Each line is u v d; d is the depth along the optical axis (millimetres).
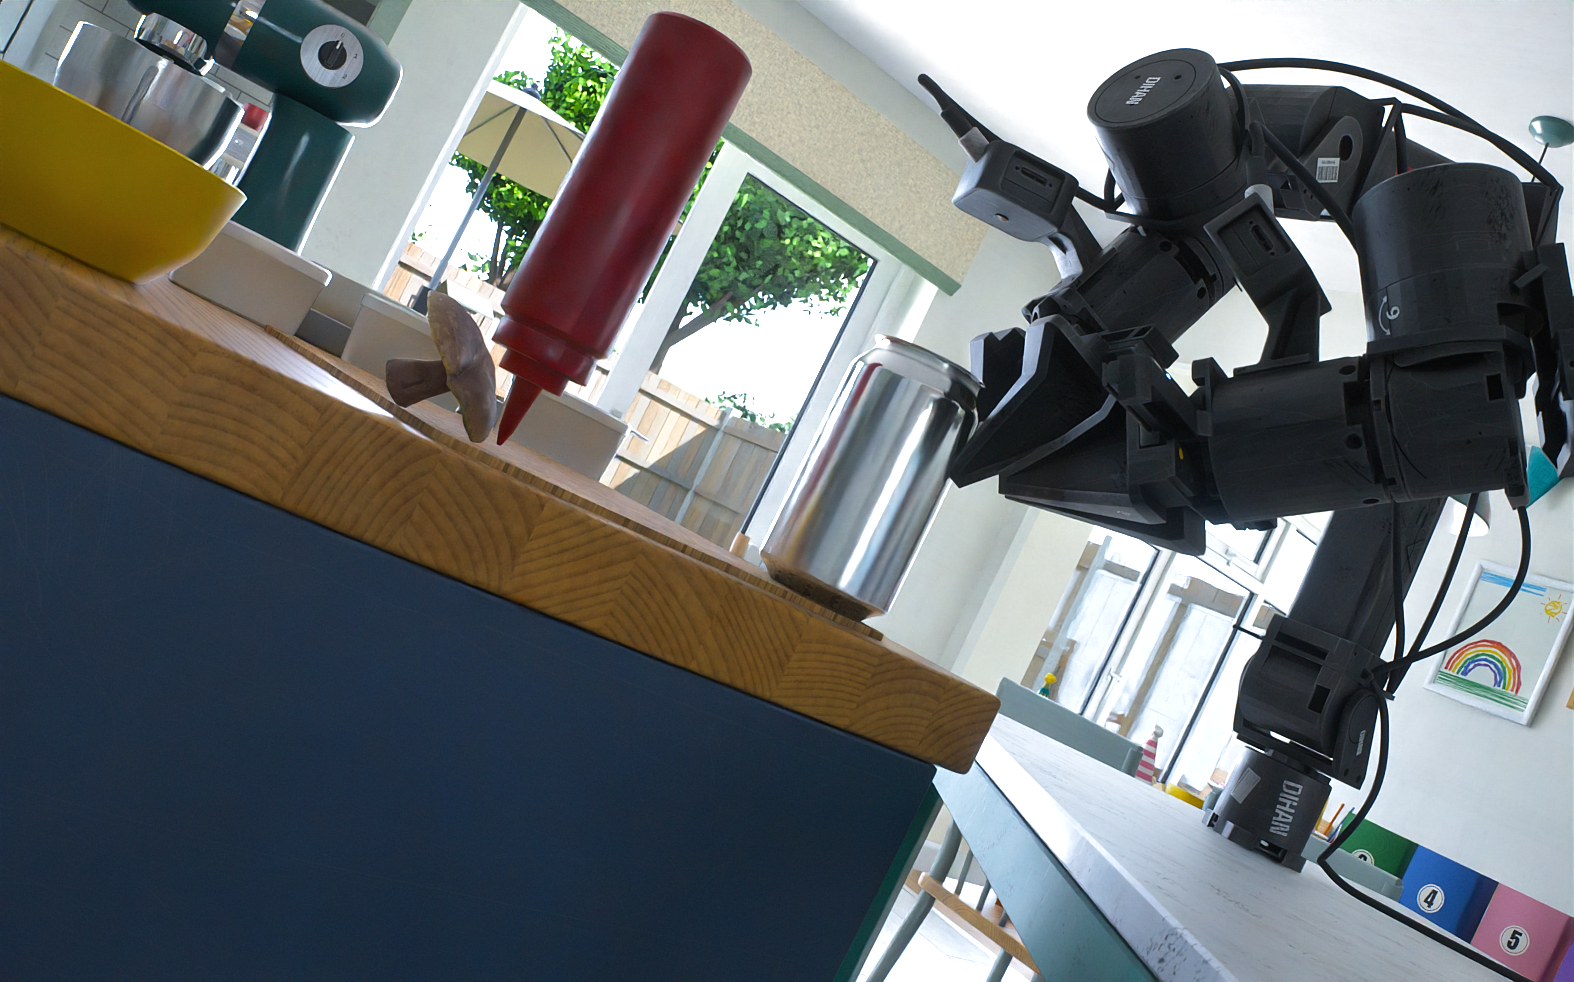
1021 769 594
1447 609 3338
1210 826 821
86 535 365
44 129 401
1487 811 3050
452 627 434
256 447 387
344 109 1418
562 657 459
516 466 455
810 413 4428
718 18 3684
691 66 555
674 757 494
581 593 457
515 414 571
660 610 476
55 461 357
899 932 2503
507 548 438
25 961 380
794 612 509
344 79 1390
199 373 373
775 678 510
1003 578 4712
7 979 378
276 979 427
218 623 392
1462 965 644
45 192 409
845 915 560
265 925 421
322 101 1407
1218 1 2757
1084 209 4422
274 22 1347
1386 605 773
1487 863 3000
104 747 381
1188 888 430
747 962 536
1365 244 462
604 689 471
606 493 656
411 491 416
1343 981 375
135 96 1237
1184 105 546
